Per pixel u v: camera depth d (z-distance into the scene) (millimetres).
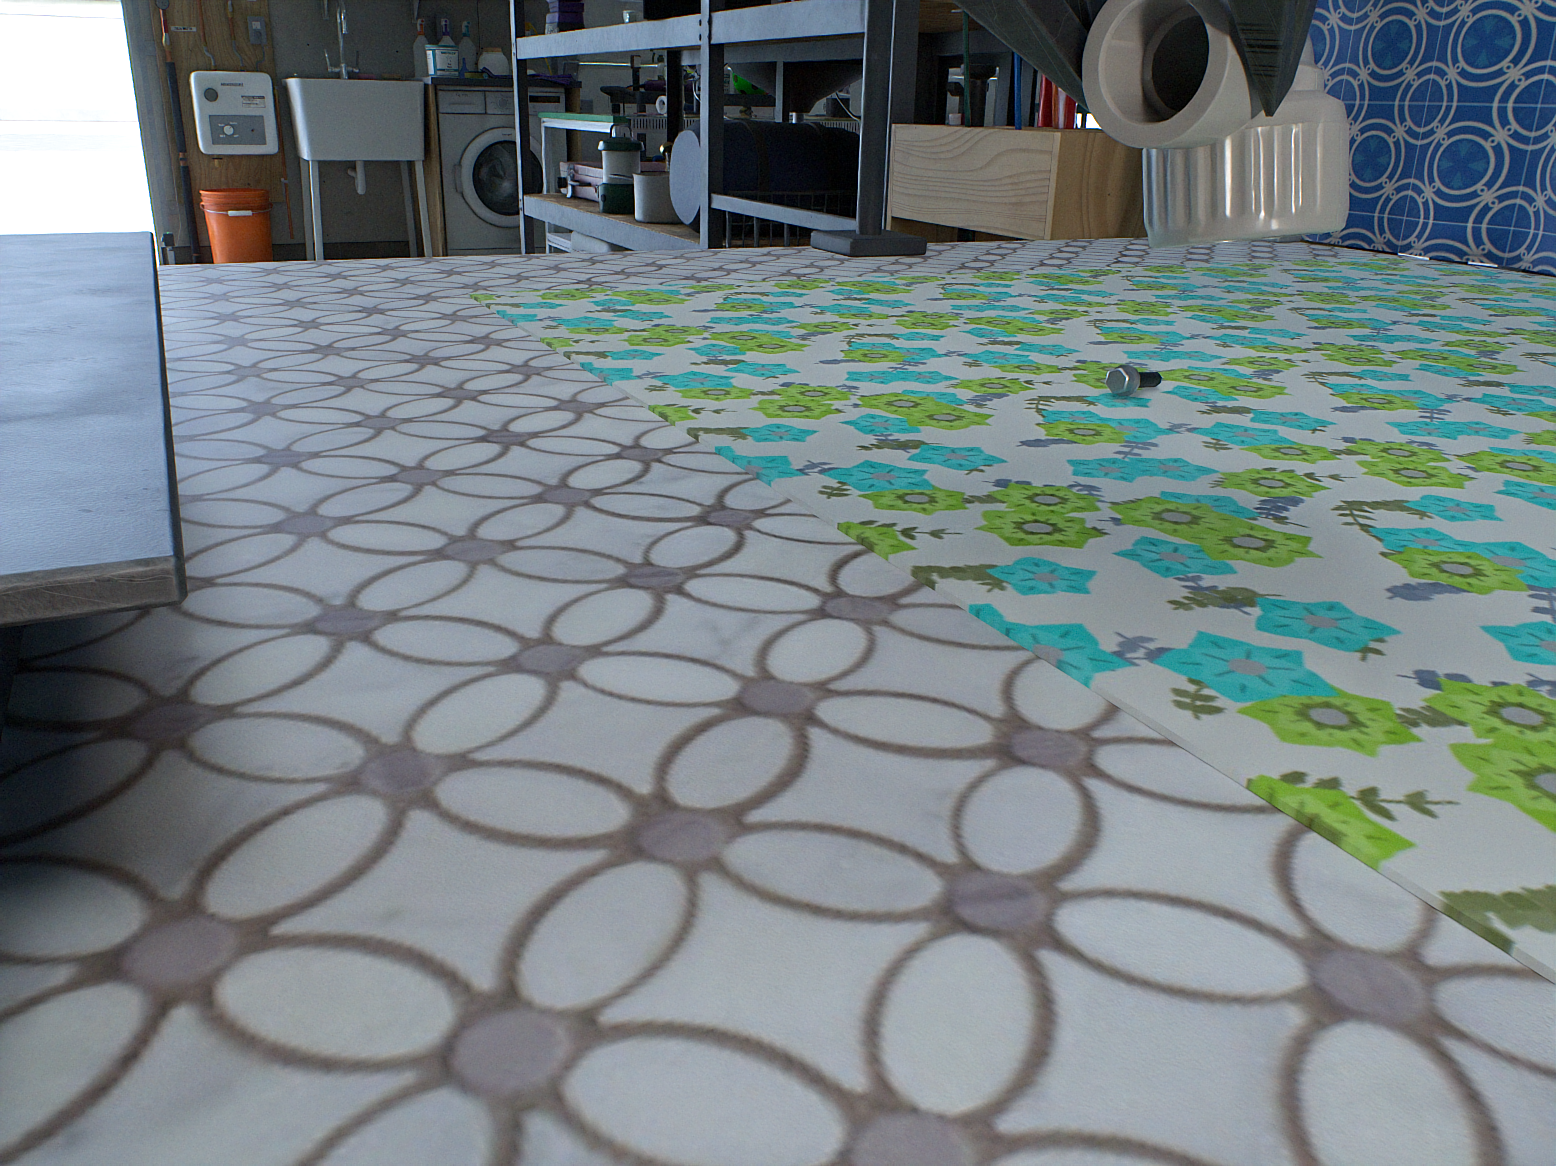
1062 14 261
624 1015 138
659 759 192
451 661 223
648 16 2407
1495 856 169
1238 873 167
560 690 214
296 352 485
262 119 5636
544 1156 119
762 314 587
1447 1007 142
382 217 6267
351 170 6025
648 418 397
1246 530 299
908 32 1655
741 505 314
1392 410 427
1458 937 155
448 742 195
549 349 502
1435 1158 121
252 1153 119
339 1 5685
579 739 197
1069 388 447
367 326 542
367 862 164
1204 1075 131
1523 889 162
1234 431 393
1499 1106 128
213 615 240
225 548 276
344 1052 132
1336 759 193
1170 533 296
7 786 180
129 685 211
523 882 161
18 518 150
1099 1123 125
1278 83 243
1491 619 249
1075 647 232
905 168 1666
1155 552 283
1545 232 848
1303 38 245
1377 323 608
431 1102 125
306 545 279
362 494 315
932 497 318
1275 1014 141
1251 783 187
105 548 141
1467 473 353
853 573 270
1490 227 890
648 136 6658
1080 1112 126
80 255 385
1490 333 589
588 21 6328
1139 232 1466
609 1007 139
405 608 246
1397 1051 135
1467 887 162
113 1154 118
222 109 5558
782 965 147
